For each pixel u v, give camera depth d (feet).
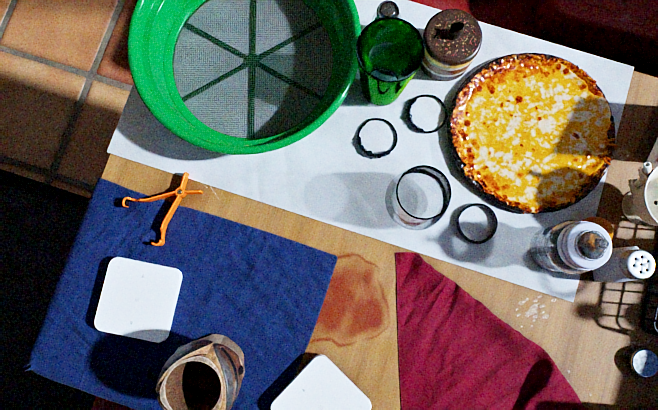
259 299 2.652
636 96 2.774
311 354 2.616
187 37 2.850
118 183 2.749
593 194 2.702
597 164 2.688
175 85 2.786
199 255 2.688
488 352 2.598
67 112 5.368
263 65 2.803
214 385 2.434
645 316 2.602
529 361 2.588
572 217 2.687
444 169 2.731
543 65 2.769
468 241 2.661
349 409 2.513
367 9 2.858
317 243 2.691
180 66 2.828
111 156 2.769
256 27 2.833
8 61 5.450
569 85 2.754
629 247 2.460
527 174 2.690
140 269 2.614
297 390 2.524
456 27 2.537
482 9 3.859
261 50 2.834
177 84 2.815
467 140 2.720
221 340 2.587
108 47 5.457
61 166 5.295
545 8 3.641
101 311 2.588
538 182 2.684
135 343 2.632
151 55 2.647
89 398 4.955
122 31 5.480
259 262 2.679
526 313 2.629
